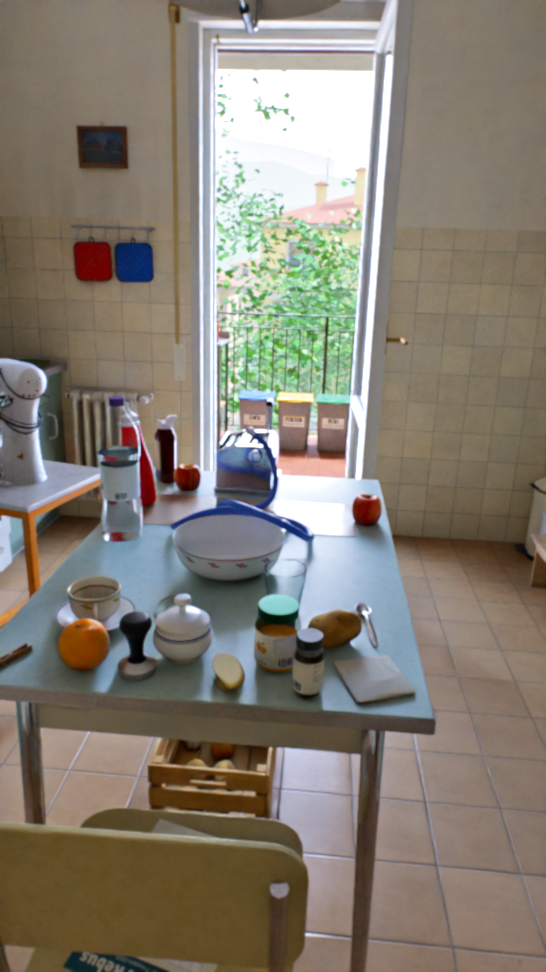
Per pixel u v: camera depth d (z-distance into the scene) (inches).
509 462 133.33
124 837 26.26
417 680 38.45
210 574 48.01
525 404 129.52
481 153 116.90
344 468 187.90
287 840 42.25
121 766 72.55
